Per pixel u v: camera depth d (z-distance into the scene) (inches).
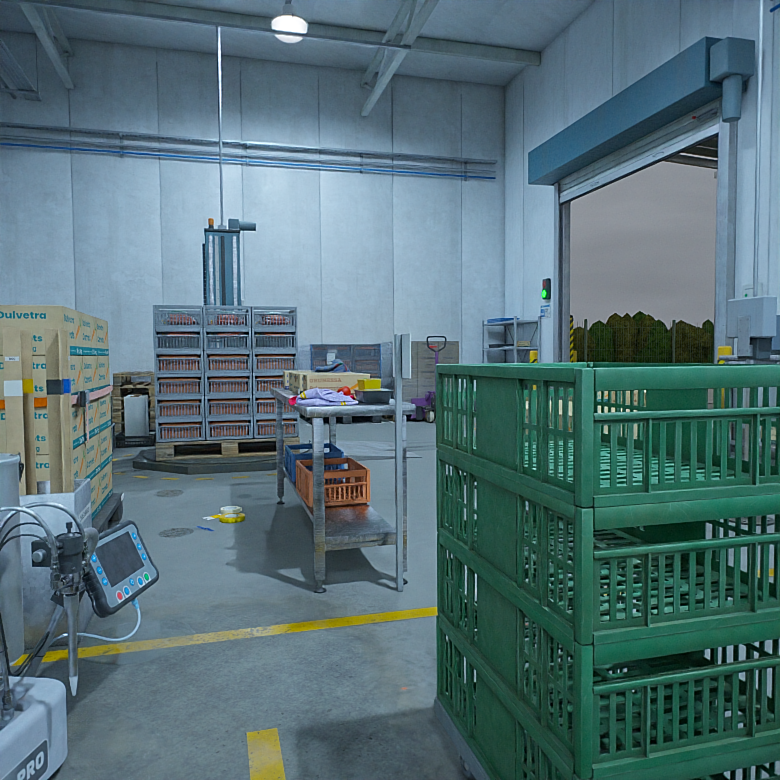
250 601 97.07
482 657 48.25
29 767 52.61
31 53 348.69
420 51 356.91
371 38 347.44
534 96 382.03
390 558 117.15
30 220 351.98
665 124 263.74
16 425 81.80
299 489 129.88
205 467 204.29
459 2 320.88
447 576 57.40
